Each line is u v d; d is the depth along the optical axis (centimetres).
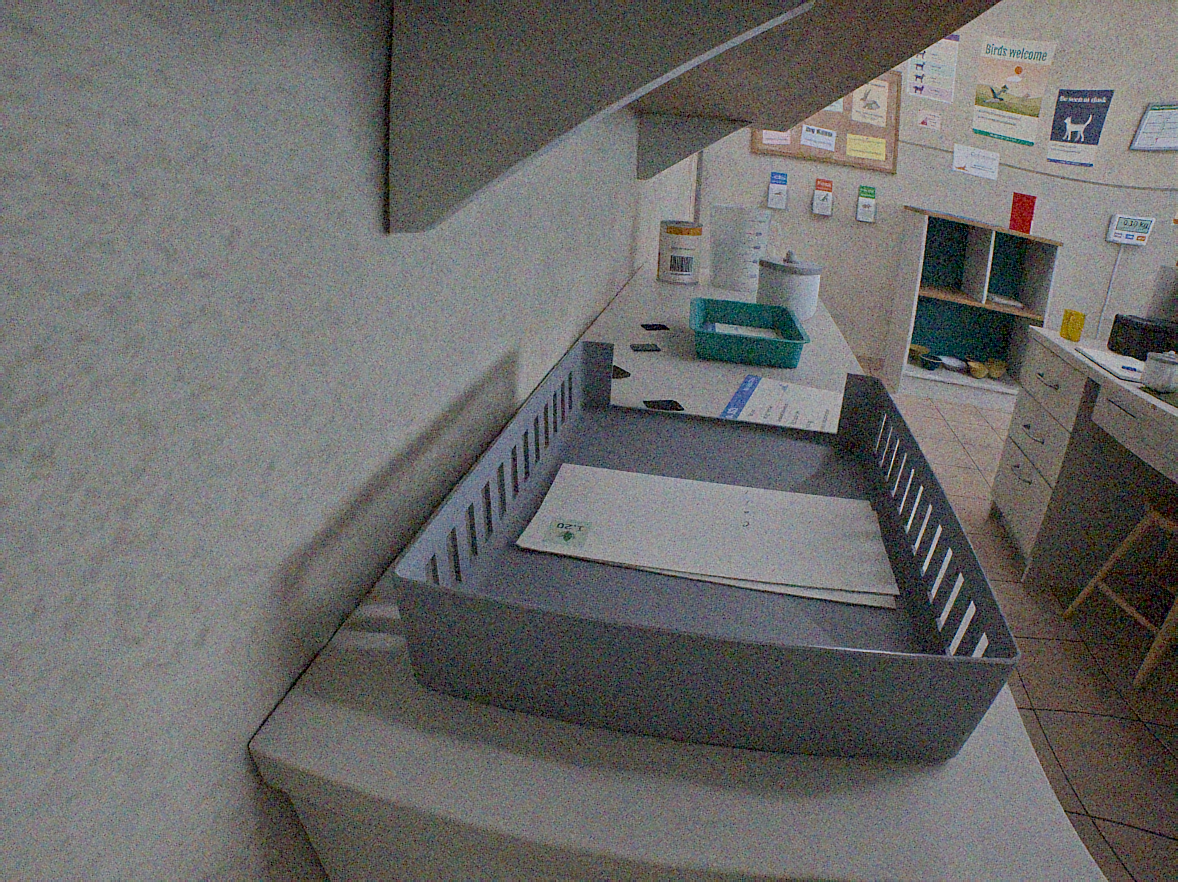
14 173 11.9
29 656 13.6
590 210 77.9
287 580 26.9
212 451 21.3
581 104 26.8
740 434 54.0
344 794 23.0
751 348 72.4
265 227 22.3
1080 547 168.6
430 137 28.8
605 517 41.0
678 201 209.0
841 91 48.5
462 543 32.4
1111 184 295.5
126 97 14.4
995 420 314.3
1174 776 111.2
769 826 21.4
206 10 16.2
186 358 19.4
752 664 22.7
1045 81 284.6
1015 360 340.4
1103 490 159.8
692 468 48.1
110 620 16.6
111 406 16.3
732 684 23.3
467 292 43.6
